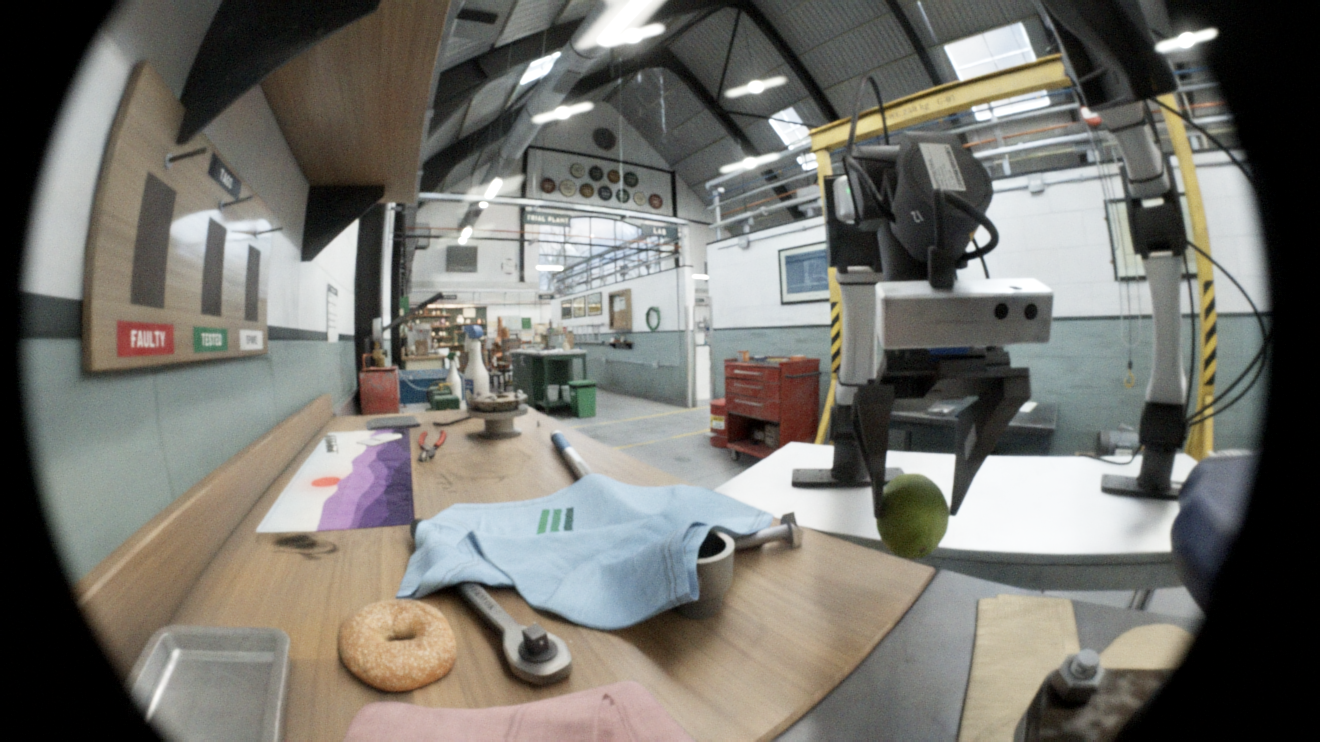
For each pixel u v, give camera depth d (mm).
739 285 4134
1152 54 58
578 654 221
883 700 144
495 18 2122
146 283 171
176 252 220
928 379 214
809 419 3005
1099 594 684
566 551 346
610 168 17059
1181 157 583
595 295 8532
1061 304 1607
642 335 7053
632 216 5640
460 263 13764
